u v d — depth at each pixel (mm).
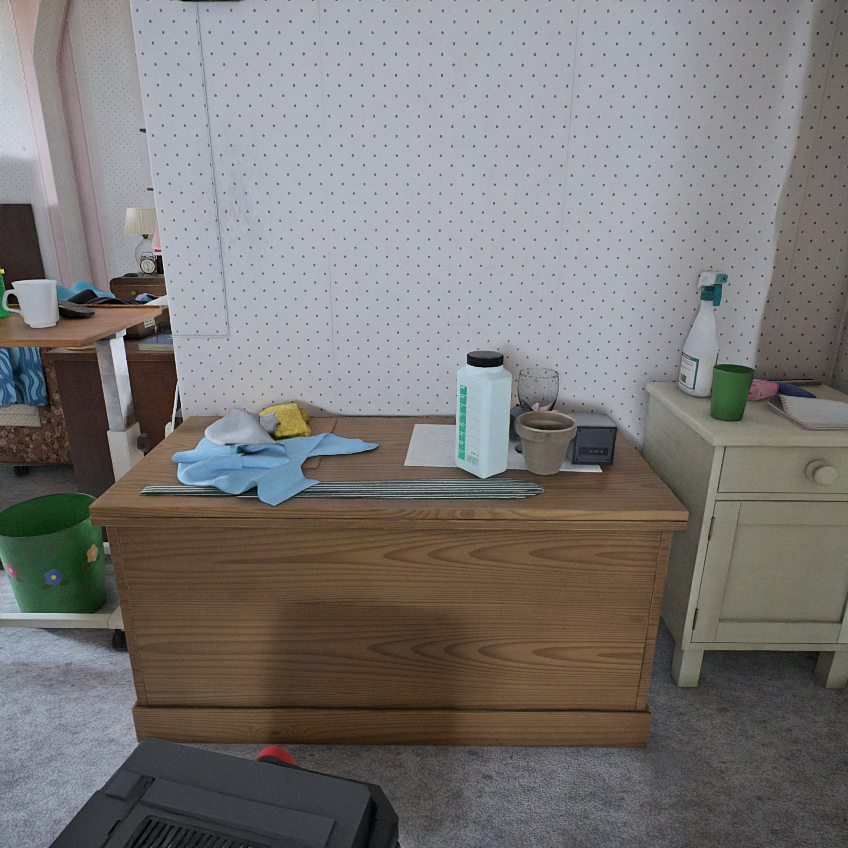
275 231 1429
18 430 2290
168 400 1751
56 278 4186
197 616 1145
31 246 4019
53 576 1511
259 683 1194
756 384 1373
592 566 1103
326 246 1439
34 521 1657
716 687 1382
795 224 1414
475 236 1429
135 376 1729
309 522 1060
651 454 1511
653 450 1498
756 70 1313
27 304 1308
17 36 3721
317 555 1101
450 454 1279
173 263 1455
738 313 1481
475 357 1113
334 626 1150
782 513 1226
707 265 1445
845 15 1279
